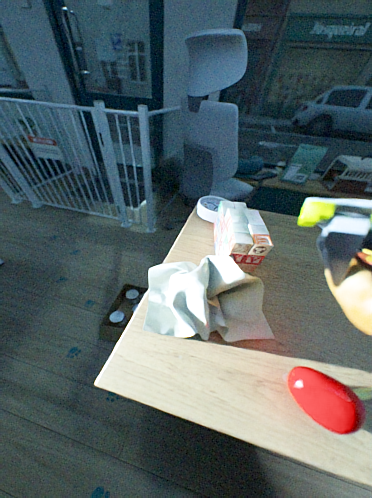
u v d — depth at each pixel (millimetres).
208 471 663
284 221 552
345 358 275
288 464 687
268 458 695
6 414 740
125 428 731
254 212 357
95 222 1742
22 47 1652
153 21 1349
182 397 229
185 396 230
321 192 1558
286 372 257
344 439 210
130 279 1274
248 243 286
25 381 822
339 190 1560
